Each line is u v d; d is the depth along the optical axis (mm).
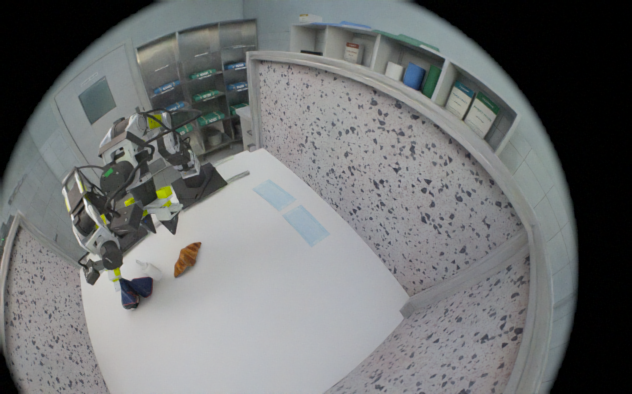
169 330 570
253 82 551
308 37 607
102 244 329
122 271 645
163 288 627
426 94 423
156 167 1994
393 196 479
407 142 331
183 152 520
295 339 580
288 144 742
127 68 580
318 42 649
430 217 401
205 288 634
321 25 397
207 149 2026
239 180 831
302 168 778
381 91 279
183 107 1332
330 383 524
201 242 702
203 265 667
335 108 429
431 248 448
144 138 1530
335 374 535
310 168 733
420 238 470
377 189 517
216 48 892
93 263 368
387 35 242
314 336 584
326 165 644
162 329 570
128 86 802
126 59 458
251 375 531
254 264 673
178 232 719
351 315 611
